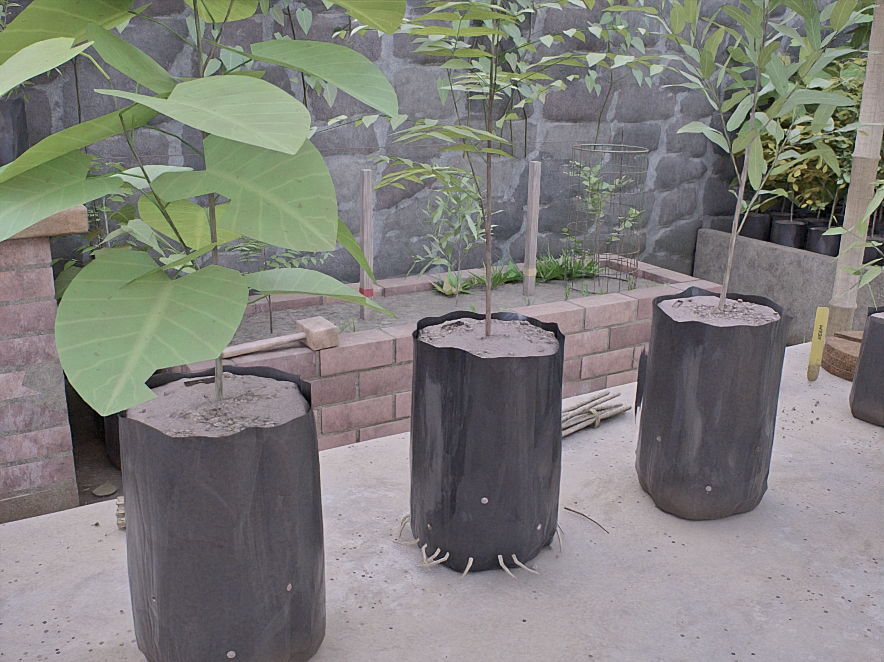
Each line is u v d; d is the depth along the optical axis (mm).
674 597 775
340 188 2904
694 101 3643
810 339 3401
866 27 3614
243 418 608
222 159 542
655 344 902
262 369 697
